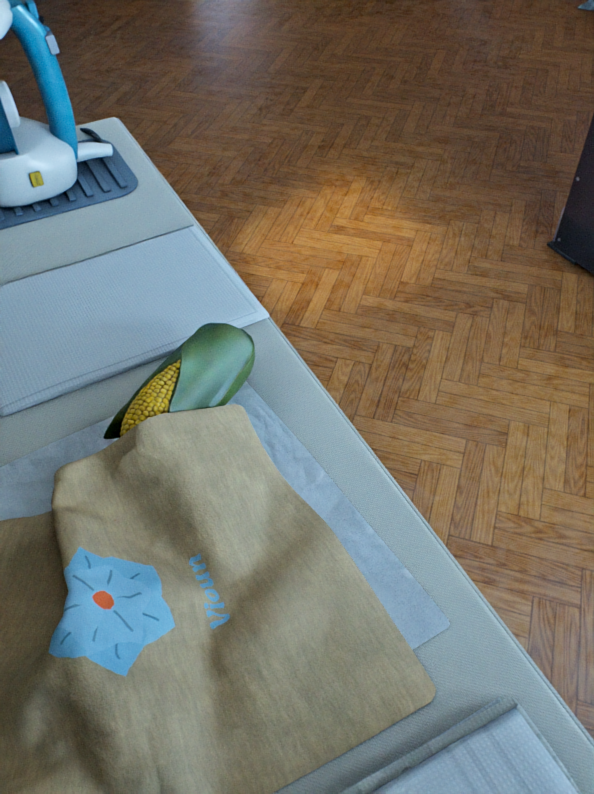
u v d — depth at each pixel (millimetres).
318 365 1749
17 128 784
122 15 3387
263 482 515
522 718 393
